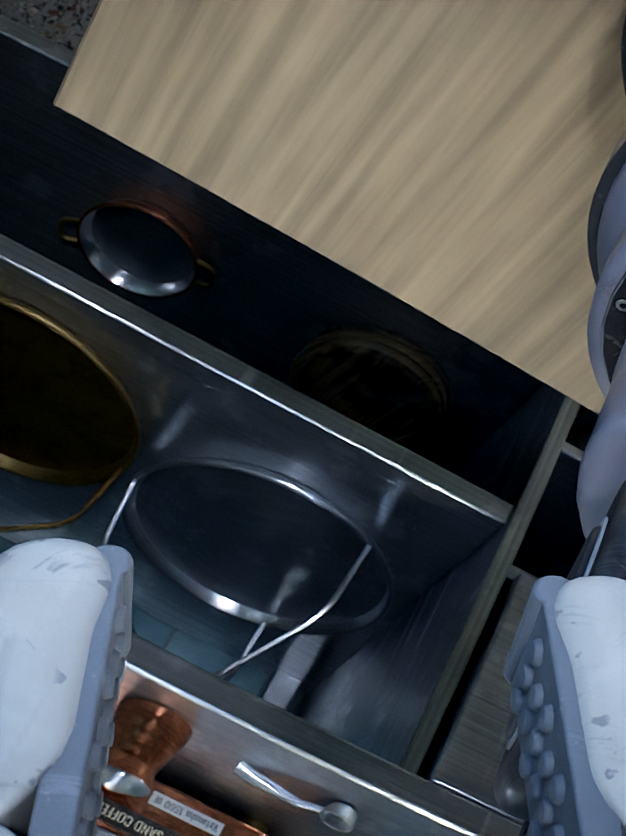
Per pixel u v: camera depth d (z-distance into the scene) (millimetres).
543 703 129
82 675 121
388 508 1542
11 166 1821
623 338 415
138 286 1890
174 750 1244
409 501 1519
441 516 1518
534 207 671
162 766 1239
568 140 633
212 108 698
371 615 1702
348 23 628
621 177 423
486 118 641
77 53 701
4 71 1693
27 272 1462
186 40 670
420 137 664
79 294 1466
